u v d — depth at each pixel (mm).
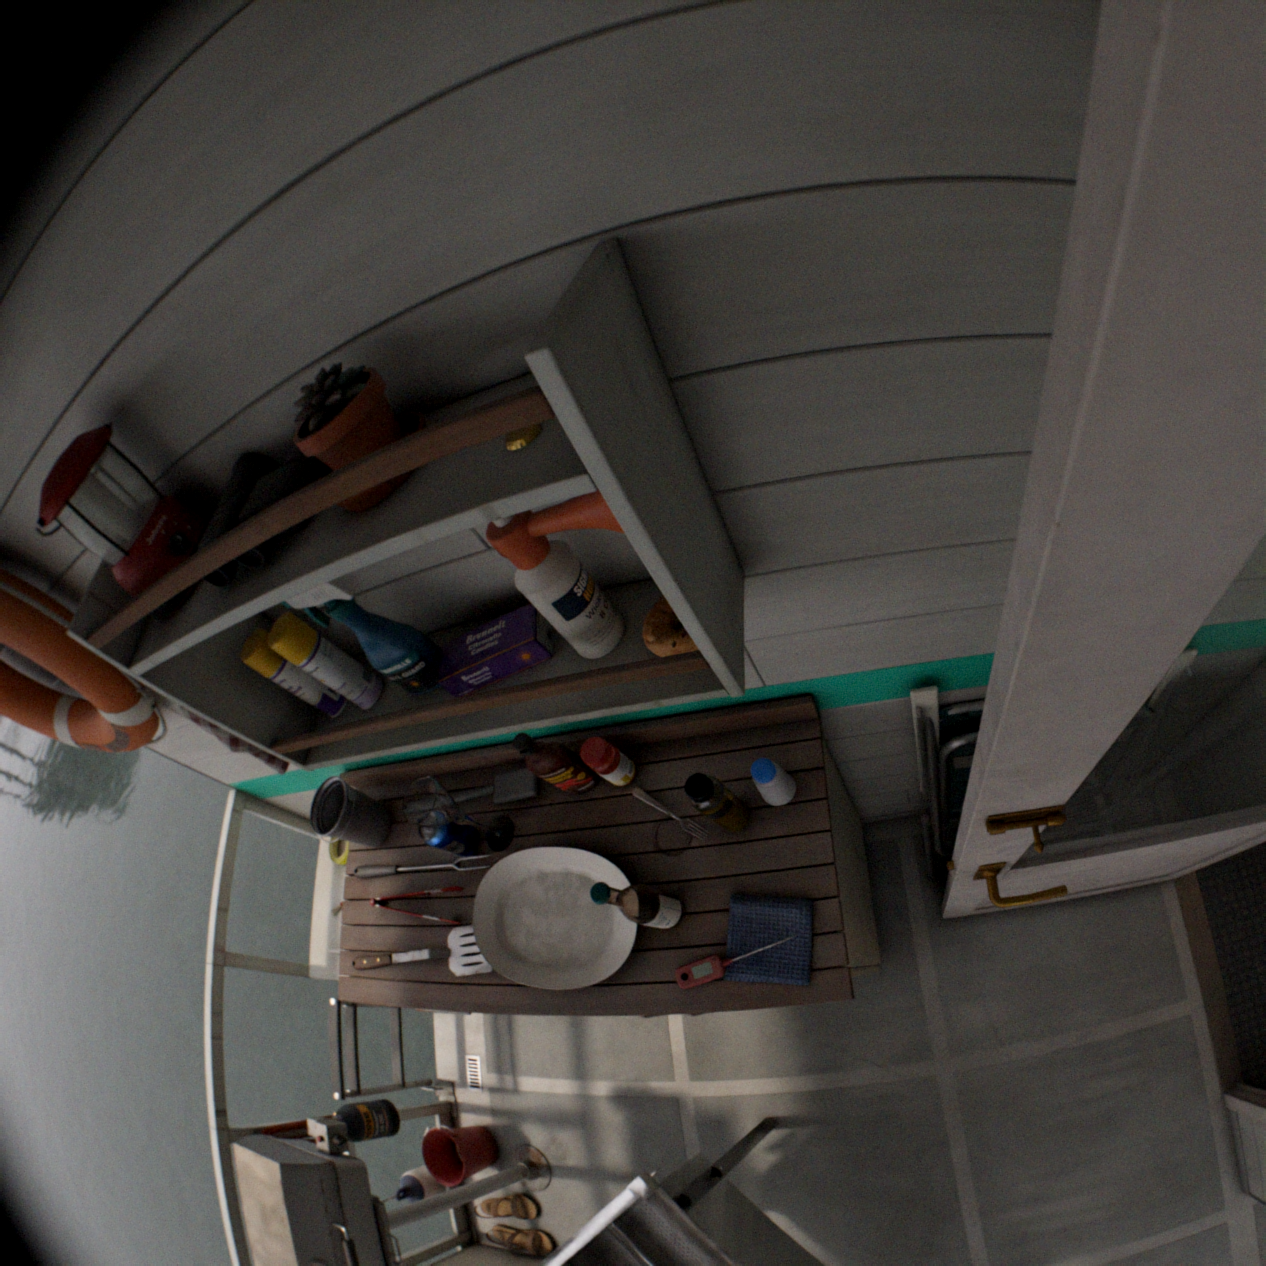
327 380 233
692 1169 964
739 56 202
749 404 461
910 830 1818
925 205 323
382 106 137
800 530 624
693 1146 1373
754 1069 1490
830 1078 1488
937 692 990
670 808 945
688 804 948
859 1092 1471
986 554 720
